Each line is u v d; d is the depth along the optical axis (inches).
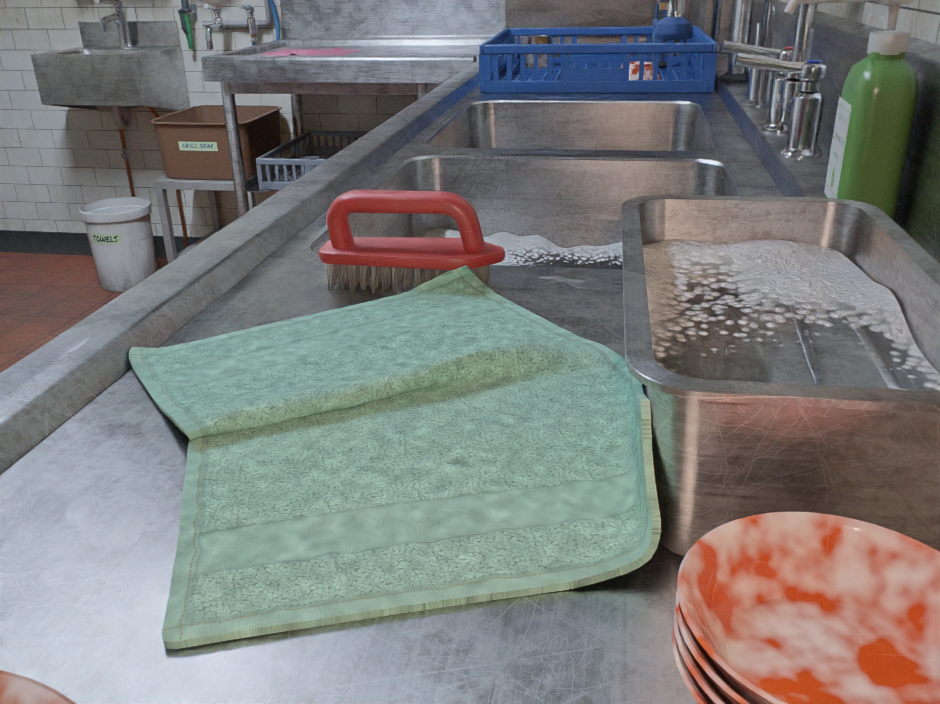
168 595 15.10
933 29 33.63
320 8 120.75
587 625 14.45
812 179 39.58
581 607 14.85
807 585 13.21
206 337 26.03
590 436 19.75
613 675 13.43
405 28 119.82
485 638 14.21
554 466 18.60
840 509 14.77
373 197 28.47
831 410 13.92
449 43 116.86
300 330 25.85
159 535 16.98
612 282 29.79
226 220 137.91
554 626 14.44
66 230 143.73
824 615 12.81
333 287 29.87
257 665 13.77
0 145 139.39
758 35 60.16
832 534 13.25
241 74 99.60
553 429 20.08
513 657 13.82
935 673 11.76
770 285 21.57
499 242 50.61
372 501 17.52
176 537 16.91
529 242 50.44
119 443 20.31
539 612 14.76
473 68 84.00
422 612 14.81
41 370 22.26
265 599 14.95
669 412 14.65
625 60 70.82
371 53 108.42
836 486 14.57
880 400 13.28
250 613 14.63
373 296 28.99
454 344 24.68
